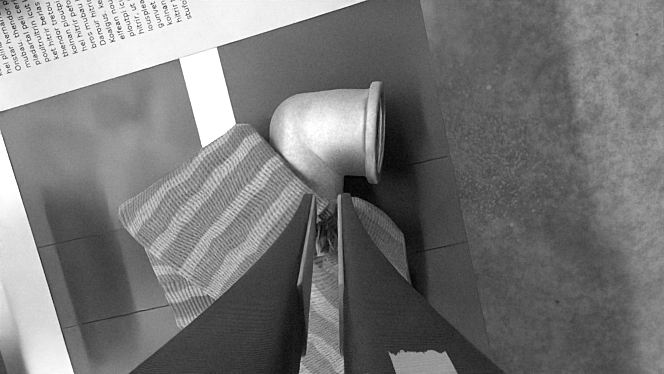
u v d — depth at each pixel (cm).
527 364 113.7
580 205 108.8
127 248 20.6
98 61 19.6
